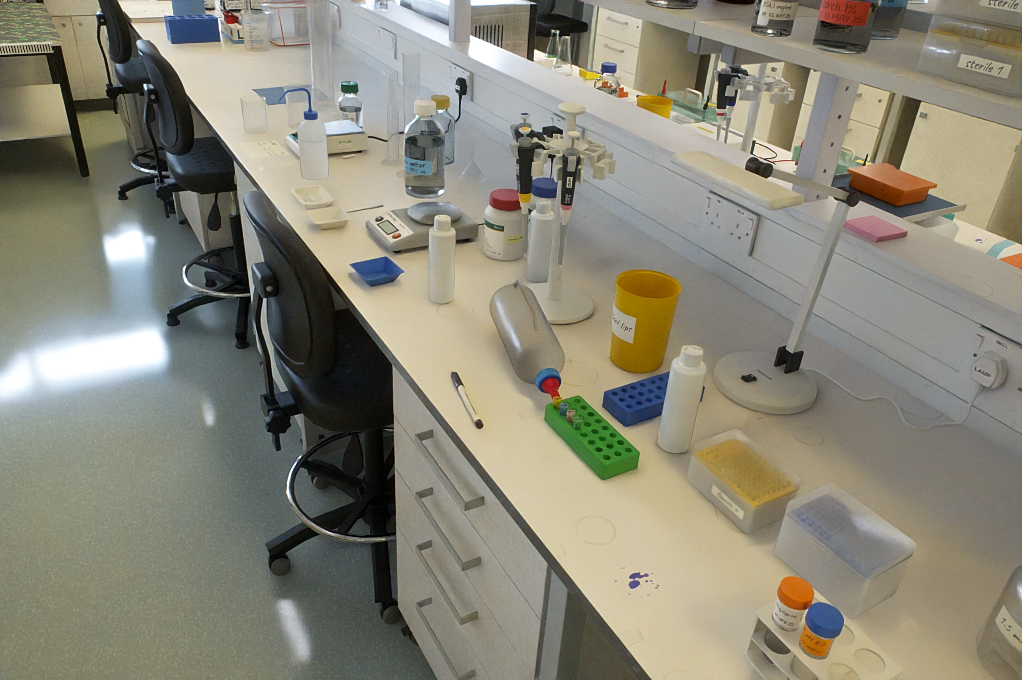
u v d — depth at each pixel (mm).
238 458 2480
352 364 1866
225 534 2205
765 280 1596
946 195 3685
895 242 1347
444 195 2030
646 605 936
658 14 1255
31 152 4711
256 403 2729
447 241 1467
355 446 1846
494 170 2216
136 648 1879
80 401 2680
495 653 1399
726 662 875
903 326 1347
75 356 2908
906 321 1340
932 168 3717
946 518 1097
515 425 1220
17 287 3319
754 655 878
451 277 1513
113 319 3146
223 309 3264
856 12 1000
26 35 4127
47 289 3320
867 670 834
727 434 1232
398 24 2812
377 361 1882
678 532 1043
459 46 2532
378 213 1904
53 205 4066
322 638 1933
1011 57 884
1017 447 1219
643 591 954
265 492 2357
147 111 2719
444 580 1560
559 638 1101
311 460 2344
